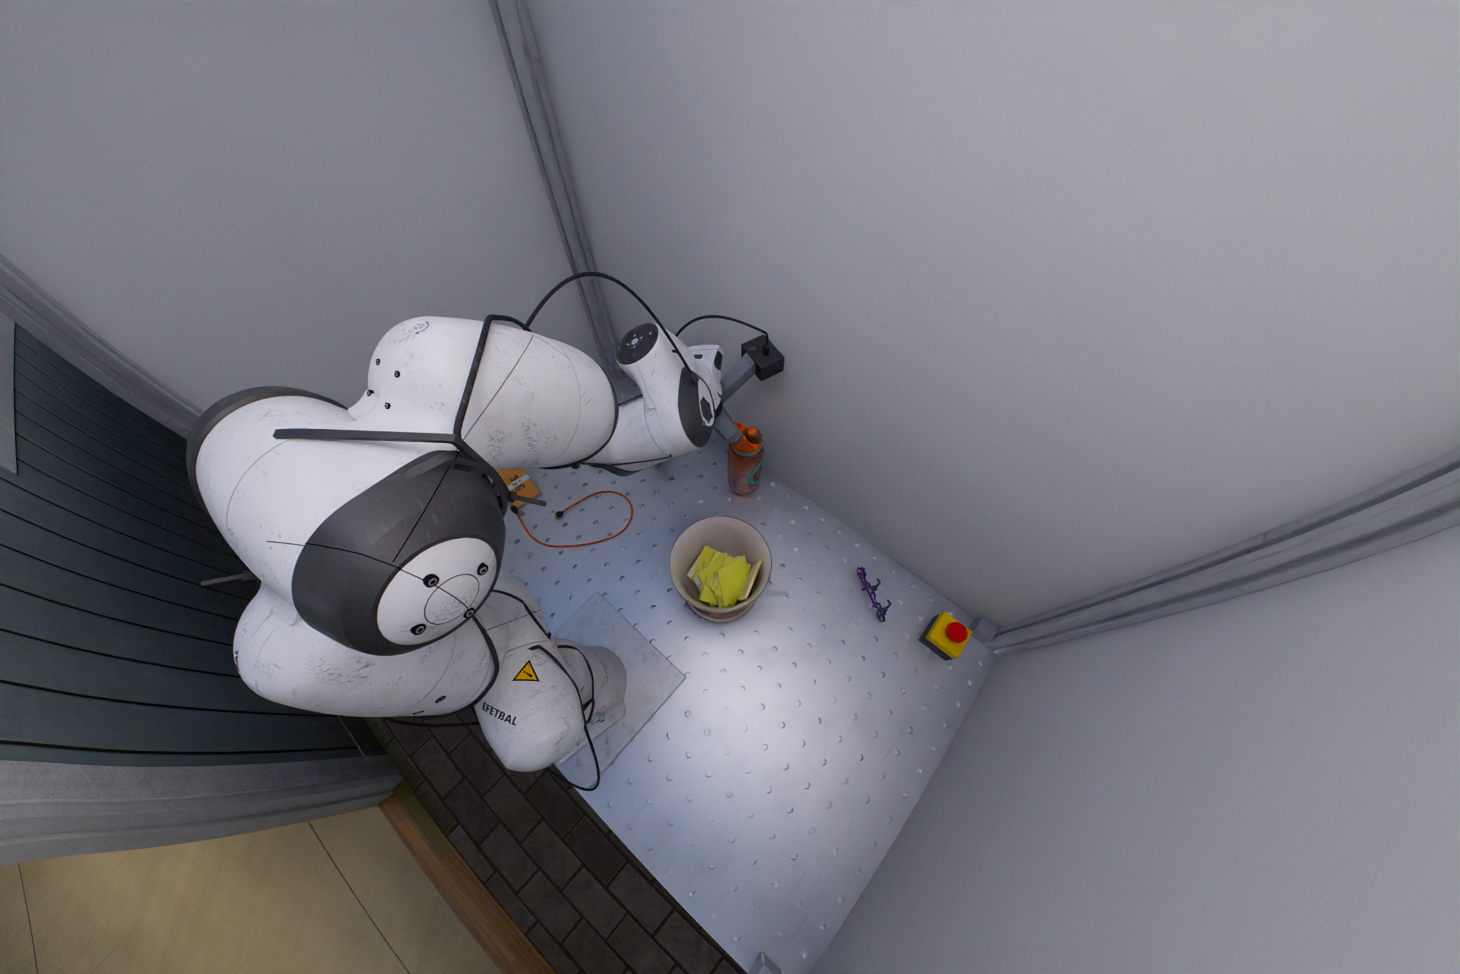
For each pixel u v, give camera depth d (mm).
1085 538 555
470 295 783
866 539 954
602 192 725
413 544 187
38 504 847
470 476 229
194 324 493
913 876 580
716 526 802
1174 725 389
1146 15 230
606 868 1263
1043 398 467
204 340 512
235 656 222
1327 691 278
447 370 228
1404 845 177
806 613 882
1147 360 372
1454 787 171
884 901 593
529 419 275
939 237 424
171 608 1070
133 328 441
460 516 209
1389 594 273
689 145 542
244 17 358
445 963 1122
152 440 1599
